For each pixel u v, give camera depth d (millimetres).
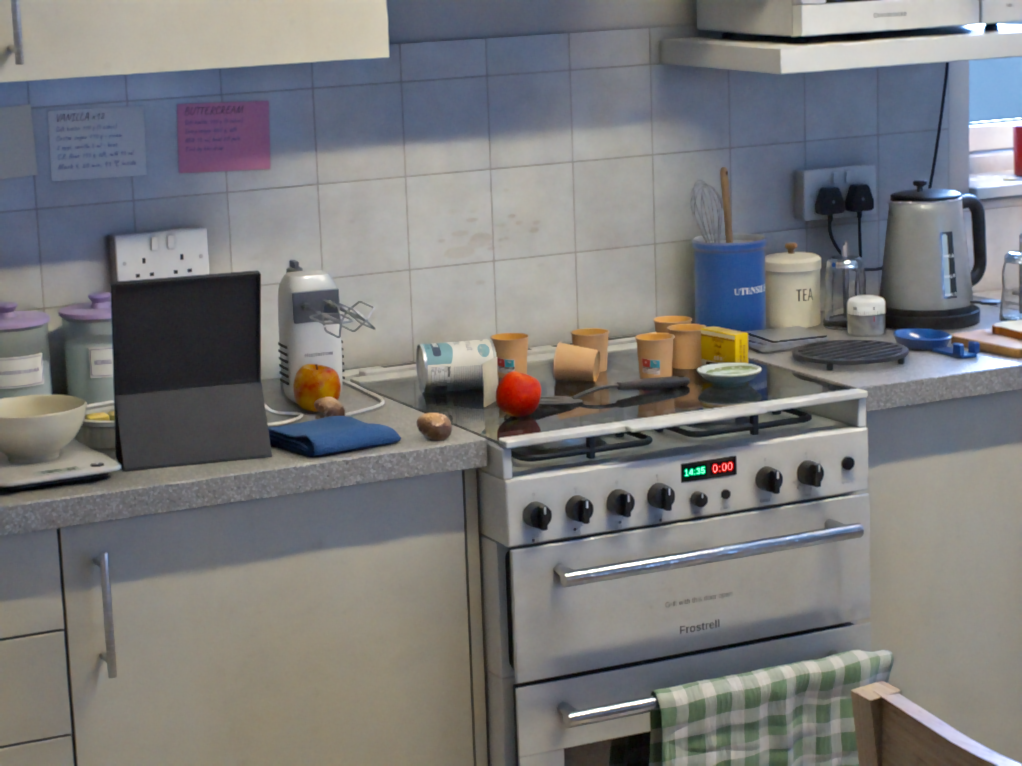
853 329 4117
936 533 3859
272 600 3383
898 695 2272
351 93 3911
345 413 3617
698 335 3884
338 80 3898
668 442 3618
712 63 3995
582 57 4079
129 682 3311
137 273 3769
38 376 3613
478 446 3439
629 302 4192
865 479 3681
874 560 3815
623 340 4113
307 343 3697
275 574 3379
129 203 3781
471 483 3488
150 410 3351
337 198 3929
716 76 4196
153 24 3429
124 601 3289
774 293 4203
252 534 3354
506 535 3434
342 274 3954
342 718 3458
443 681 3519
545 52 4048
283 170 3882
